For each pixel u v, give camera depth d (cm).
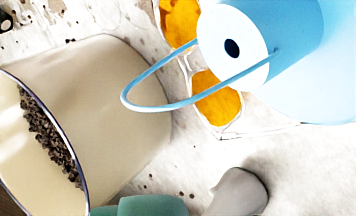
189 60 68.6
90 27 77.7
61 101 66.0
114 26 74.6
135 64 72.3
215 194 68.5
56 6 80.4
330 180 62.6
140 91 71.3
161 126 73.3
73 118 65.9
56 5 80.3
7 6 87.8
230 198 67.2
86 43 73.4
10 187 78.4
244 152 69.0
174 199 8.7
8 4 87.4
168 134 75.0
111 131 68.2
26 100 79.3
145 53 73.0
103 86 69.1
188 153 75.5
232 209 67.1
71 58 70.4
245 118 66.7
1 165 78.7
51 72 68.0
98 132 67.1
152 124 72.1
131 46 74.0
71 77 68.2
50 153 79.2
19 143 79.7
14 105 78.7
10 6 87.4
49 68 68.5
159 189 82.5
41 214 76.9
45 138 78.1
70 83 67.7
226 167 72.0
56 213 76.6
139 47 73.2
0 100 77.3
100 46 72.8
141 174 83.8
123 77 70.8
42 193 78.6
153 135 72.6
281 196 68.1
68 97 66.6
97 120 67.3
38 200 78.0
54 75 67.8
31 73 67.5
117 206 8.6
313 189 64.6
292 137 63.5
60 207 77.1
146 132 71.6
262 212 70.5
